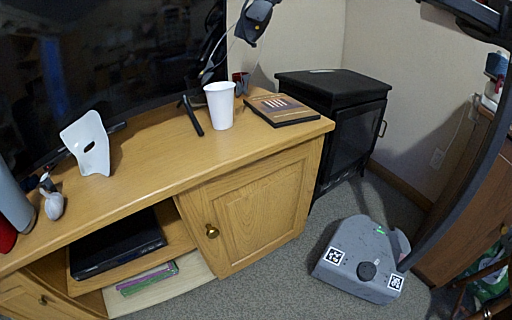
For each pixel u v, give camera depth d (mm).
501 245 333
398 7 589
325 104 625
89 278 327
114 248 384
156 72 368
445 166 765
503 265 243
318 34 871
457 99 582
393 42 742
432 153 819
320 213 973
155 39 318
